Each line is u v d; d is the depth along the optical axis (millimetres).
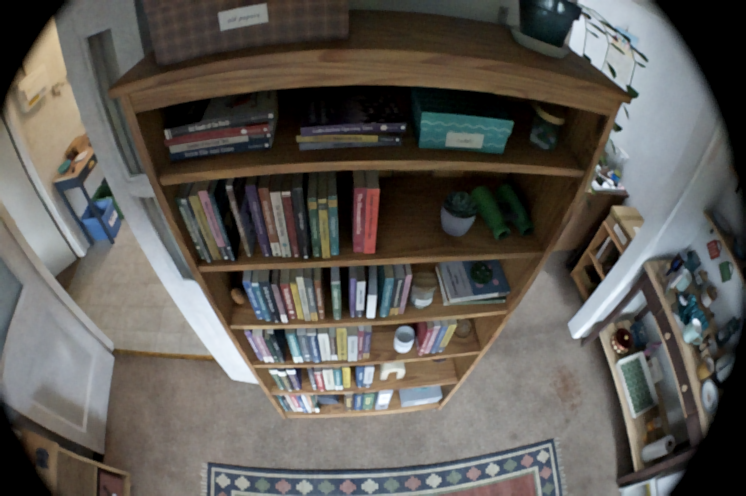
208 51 414
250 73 431
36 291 1177
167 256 1050
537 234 829
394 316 992
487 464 1602
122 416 1656
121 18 447
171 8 344
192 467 1535
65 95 1909
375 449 1688
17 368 919
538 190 807
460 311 1004
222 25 387
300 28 413
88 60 512
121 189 813
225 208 688
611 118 496
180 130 521
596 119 535
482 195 844
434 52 415
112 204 2511
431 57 420
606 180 2066
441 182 948
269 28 406
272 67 429
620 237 1832
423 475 1584
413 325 1286
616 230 1869
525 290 920
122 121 743
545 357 2018
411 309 1008
